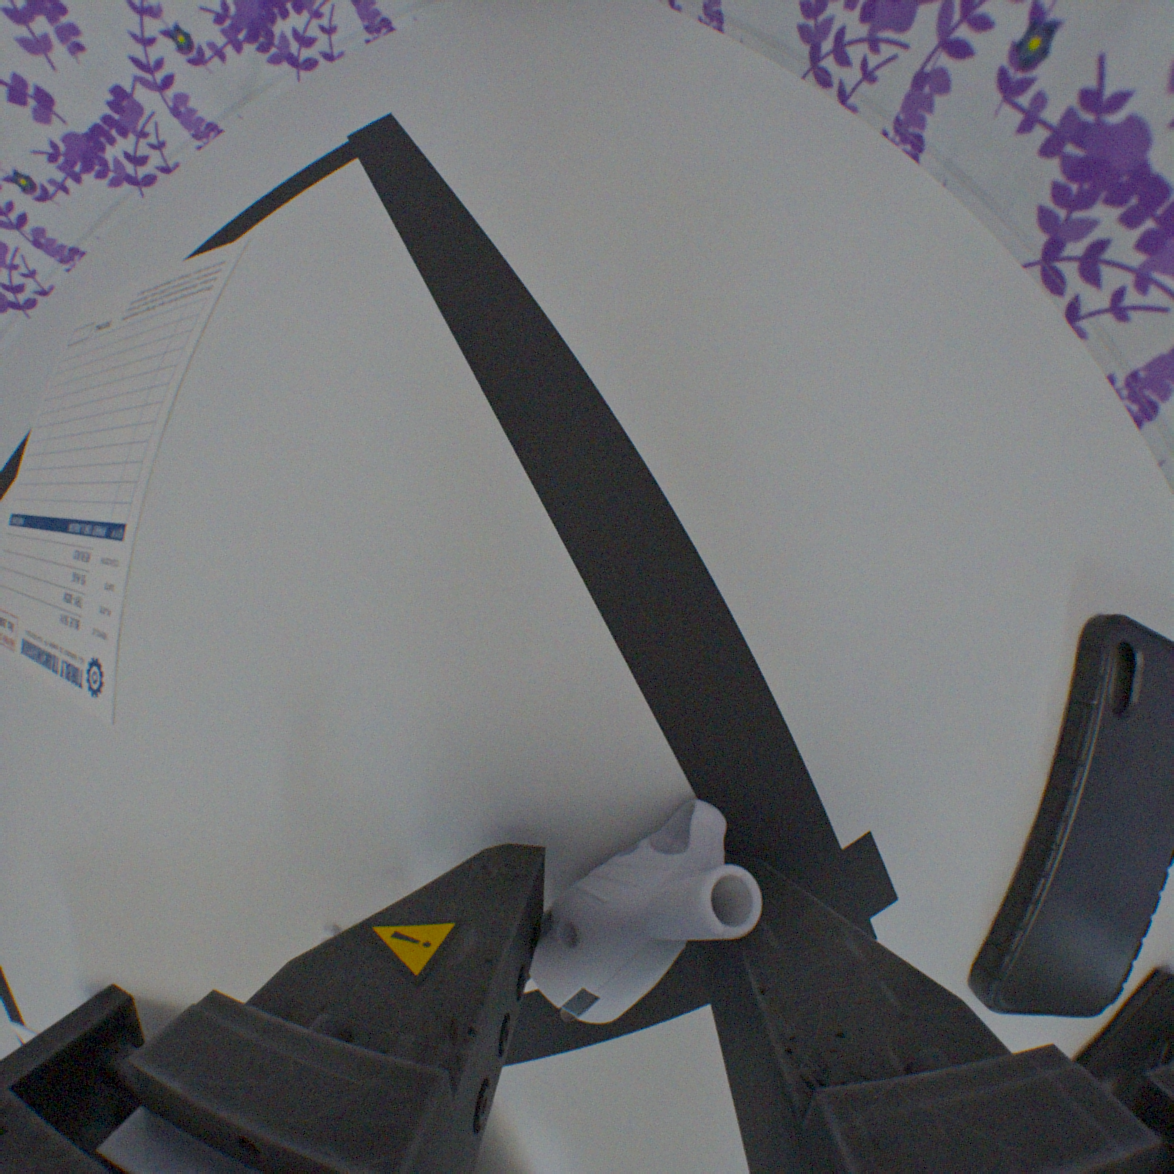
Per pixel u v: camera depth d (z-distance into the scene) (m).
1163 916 0.084
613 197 0.139
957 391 0.118
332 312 0.146
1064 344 0.114
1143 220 0.070
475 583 0.127
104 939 0.129
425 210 0.148
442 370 0.136
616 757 0.118
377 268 0.147
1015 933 0.087
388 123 0.164
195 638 0.137
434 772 0.122
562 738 0.120
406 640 0.127
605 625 0.122
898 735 0.110
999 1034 0.089
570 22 0.166
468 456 0.131
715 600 0.119
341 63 0.188
